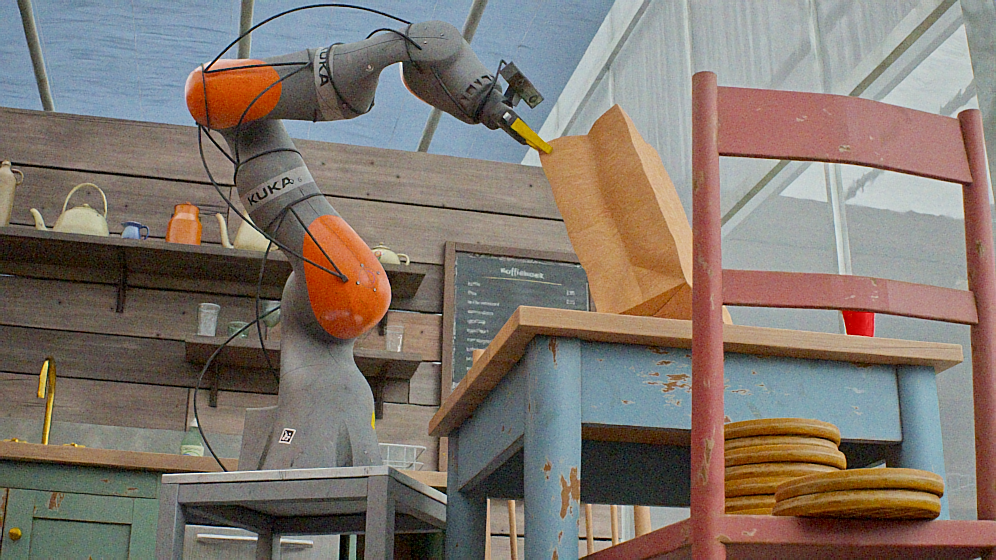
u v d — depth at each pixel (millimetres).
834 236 2752
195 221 3786
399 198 4160
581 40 4886
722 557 1141
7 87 5254
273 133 2146
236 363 3787
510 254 4157
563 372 1478
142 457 3042
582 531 3902
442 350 3975
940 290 1270
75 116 3979
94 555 2953
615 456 2044
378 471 1811
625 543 1322
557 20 4755
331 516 2180
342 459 1972
